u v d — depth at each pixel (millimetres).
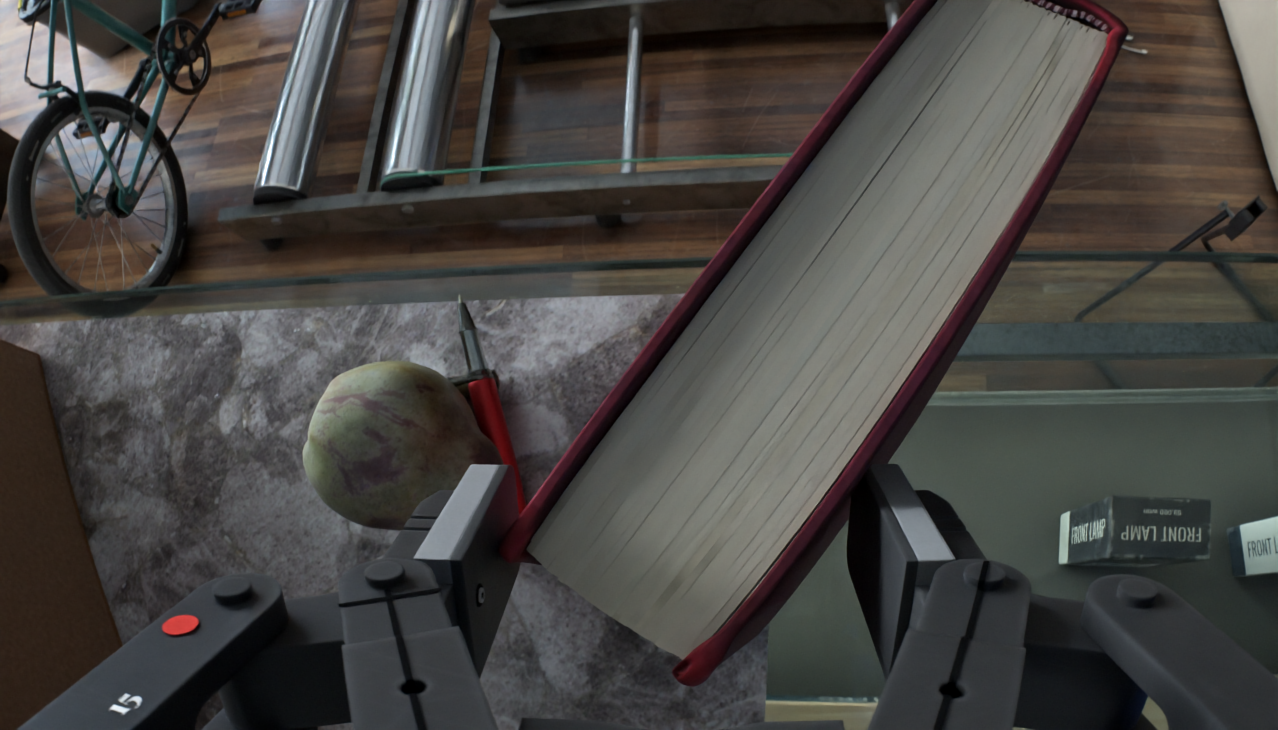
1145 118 1367
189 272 1712
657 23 1547
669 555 126
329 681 98
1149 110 1370
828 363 130
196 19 1975
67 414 434
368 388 317
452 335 394
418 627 91
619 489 131
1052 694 91
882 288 132
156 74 1638
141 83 1525
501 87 1672
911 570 105
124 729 71
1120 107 1384
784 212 139
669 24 1548
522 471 367
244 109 1821
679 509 128
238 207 1547
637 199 1421
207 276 1697
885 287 132
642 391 135
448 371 389
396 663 77
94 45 1950
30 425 411
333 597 106
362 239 1633
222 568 384
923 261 132
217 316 428
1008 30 142
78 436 428
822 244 136
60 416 435
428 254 1589
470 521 120
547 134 1613
